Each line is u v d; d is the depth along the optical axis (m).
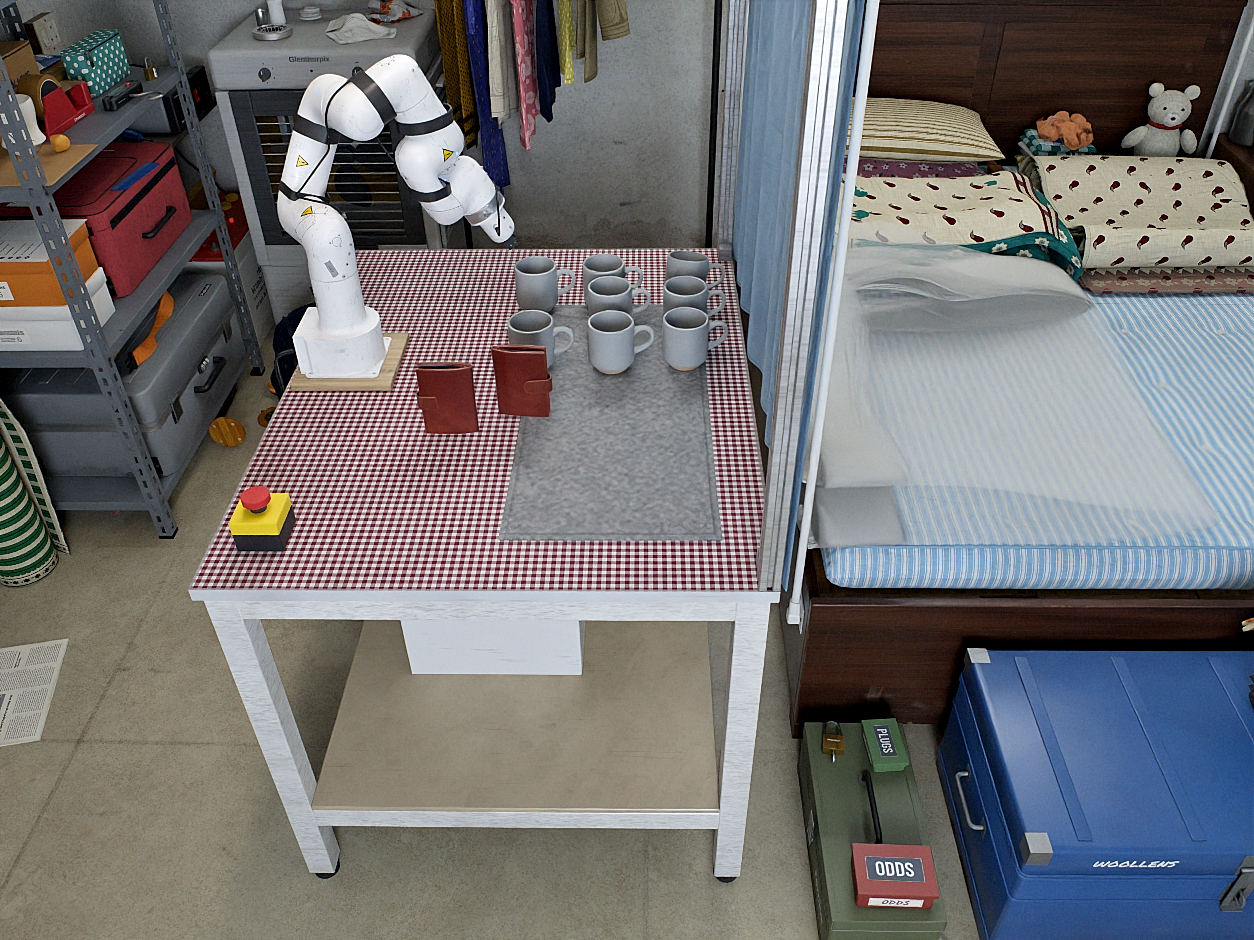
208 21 3.167
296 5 3.134
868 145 2.870
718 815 1.727
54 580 2.499
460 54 2.874
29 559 2.450
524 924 1.804
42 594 2.461
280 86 2.809
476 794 1.745
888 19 3.079
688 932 1.790
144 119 2.910
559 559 1.430
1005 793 1.647
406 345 1.874
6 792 2.023
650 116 3.331
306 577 1.406
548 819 1.741
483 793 1.746
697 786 1.753
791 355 1.144
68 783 2.039
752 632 1.441
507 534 1.466
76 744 2.114
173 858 1.908
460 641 1.894
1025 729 1.712
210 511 2.699
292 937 1.787
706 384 1.764
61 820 1.972
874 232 2.556
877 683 1.996
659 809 1.719
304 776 1.699
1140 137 3.130
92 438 2.546
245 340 3.154
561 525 1.480
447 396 1.617
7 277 2.185
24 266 2.166
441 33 2.856
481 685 1.932
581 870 1.885
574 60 3.224
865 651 1.938
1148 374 2.323
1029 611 1.862
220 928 1.801
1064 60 3.137
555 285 1.930
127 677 2.255
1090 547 1.870
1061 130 3.086
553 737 1.837
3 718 2.161
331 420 1.699
